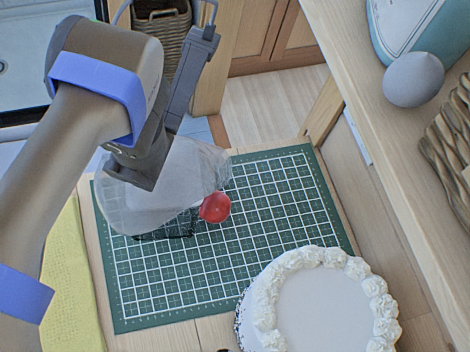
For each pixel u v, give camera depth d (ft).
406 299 2.224
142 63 0.908
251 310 2.010
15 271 0.747
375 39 1.423
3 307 0.735
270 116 6.548
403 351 2.335
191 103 6.264
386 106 1.363
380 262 2.391
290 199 2.674
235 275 2.482
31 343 0.798
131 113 0.924
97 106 0.896
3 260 0.738
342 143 2.548
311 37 6.282
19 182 0.791
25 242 0.768
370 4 1.463
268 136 6.409
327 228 2.604
